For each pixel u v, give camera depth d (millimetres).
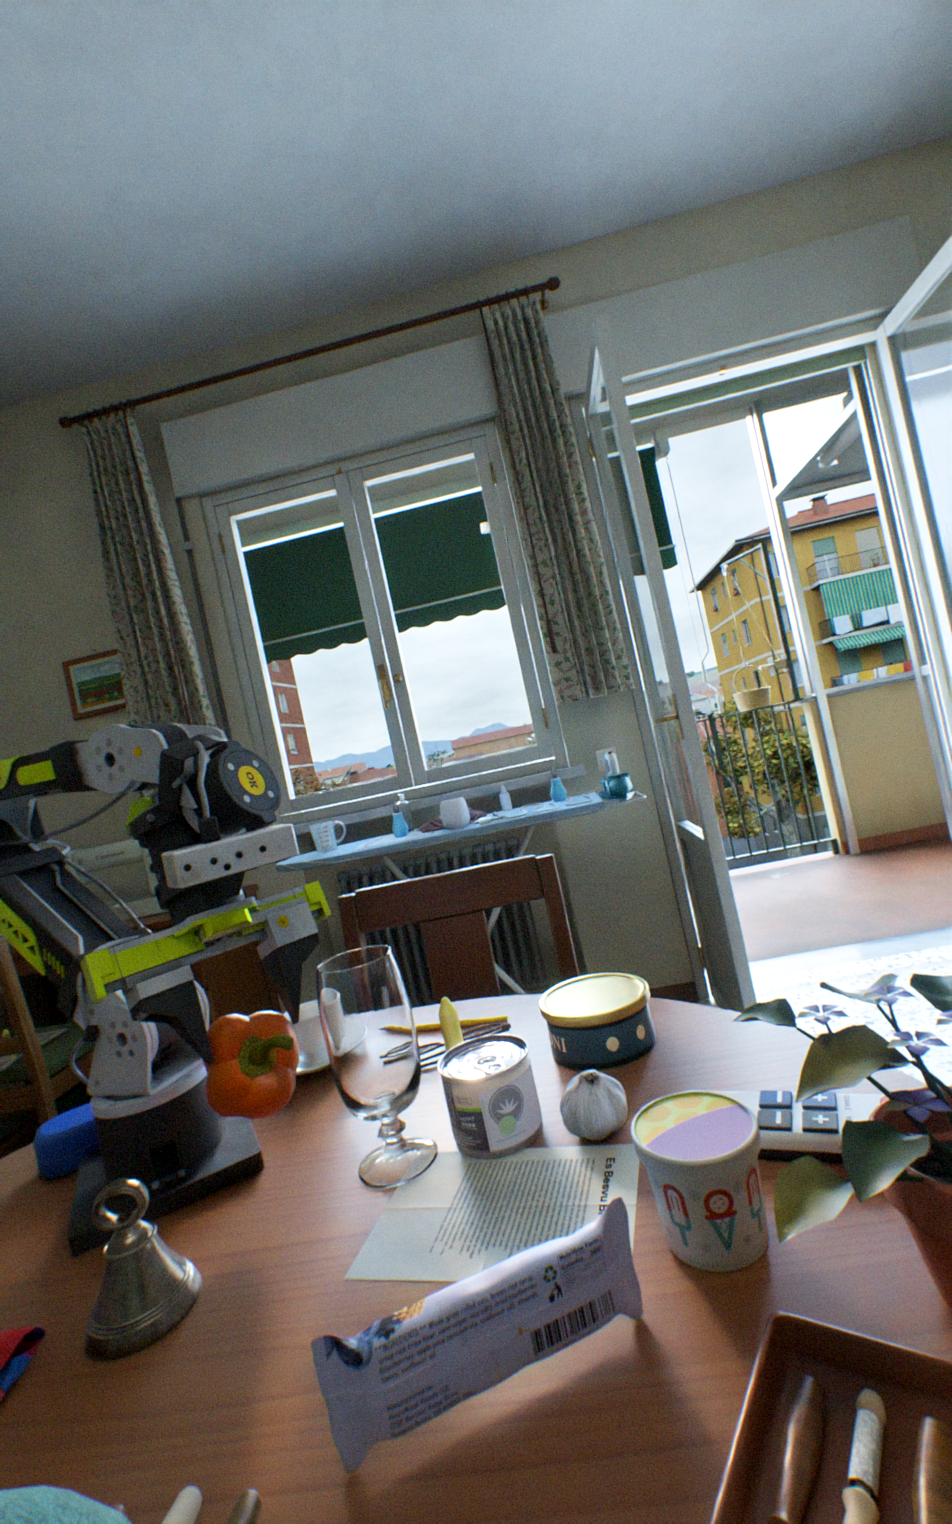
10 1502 116
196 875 459
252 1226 489
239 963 2371
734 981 1993
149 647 2537
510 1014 781
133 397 2660
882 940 2683
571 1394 312
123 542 2556
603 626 2360
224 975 2260
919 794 4094
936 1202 288
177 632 2568
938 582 2343
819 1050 337
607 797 2083
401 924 1234
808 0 1789
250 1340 384
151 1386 367
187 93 1689
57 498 2698
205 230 2093
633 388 2481
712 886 2107
